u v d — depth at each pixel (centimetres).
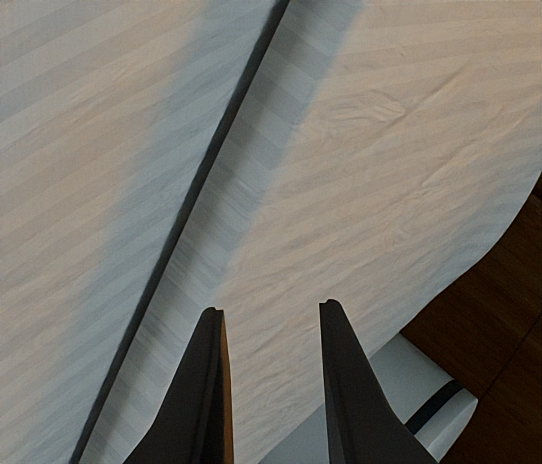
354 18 38.4
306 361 69.4
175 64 37.0
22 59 29.7
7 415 45.2
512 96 66.7
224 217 43.8
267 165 41.7
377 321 79.2
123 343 50.6
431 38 46.7
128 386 50.3
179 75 37.7
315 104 40.9
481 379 254.7
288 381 69.1
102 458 53.2
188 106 39.9
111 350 50.0
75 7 30.1
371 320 77.4
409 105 50.6
